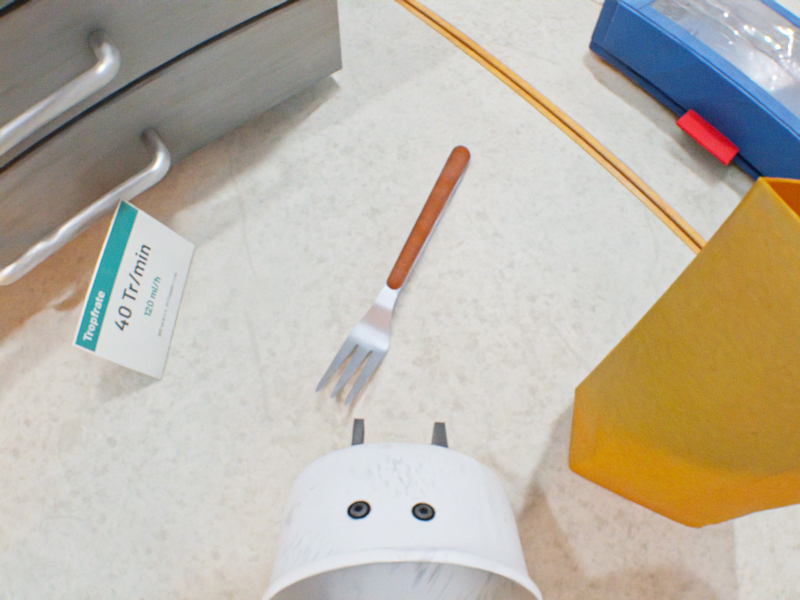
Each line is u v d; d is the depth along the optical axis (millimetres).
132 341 279
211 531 260
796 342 117
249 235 336
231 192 350
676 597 245
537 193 354
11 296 315
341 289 321
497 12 439
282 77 347
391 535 126
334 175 357
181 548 255
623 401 208
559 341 309
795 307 113
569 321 315
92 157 287
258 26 299
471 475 152
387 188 353
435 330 311
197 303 316
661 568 253
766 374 132
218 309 314
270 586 117
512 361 304
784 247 110
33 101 232
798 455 145
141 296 289
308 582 107
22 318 308
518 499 271
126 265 281
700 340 151
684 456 188
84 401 287
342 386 276
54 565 245
